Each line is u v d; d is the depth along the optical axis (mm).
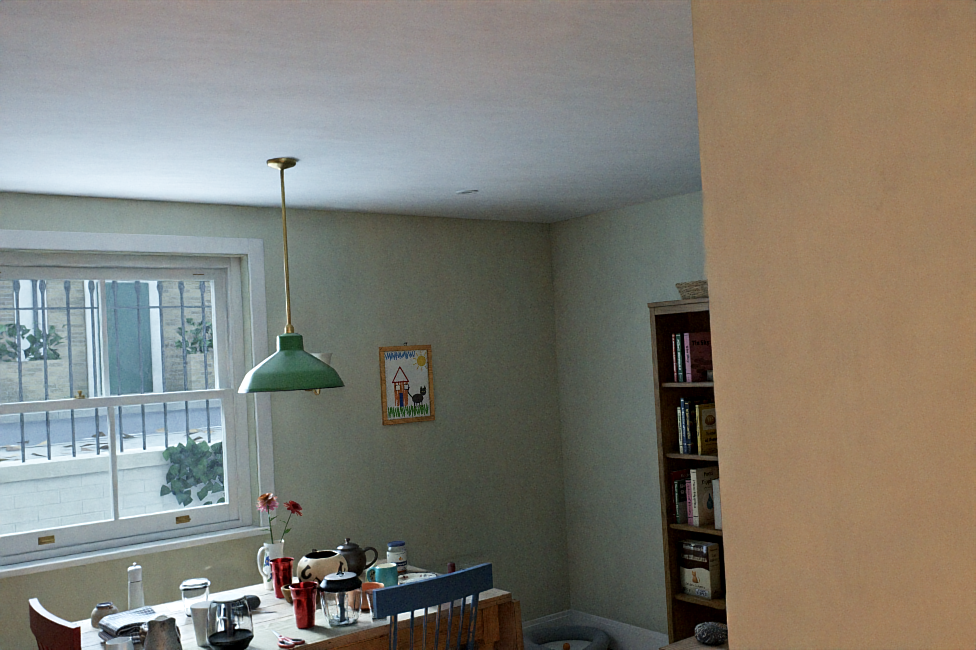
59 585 3626
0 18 1860
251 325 4153
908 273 1346
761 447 1553
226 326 4234
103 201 3804
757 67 1540
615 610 4937
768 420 1541
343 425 4413
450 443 4780
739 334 1582
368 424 4495
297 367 3152
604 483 4978
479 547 4855
